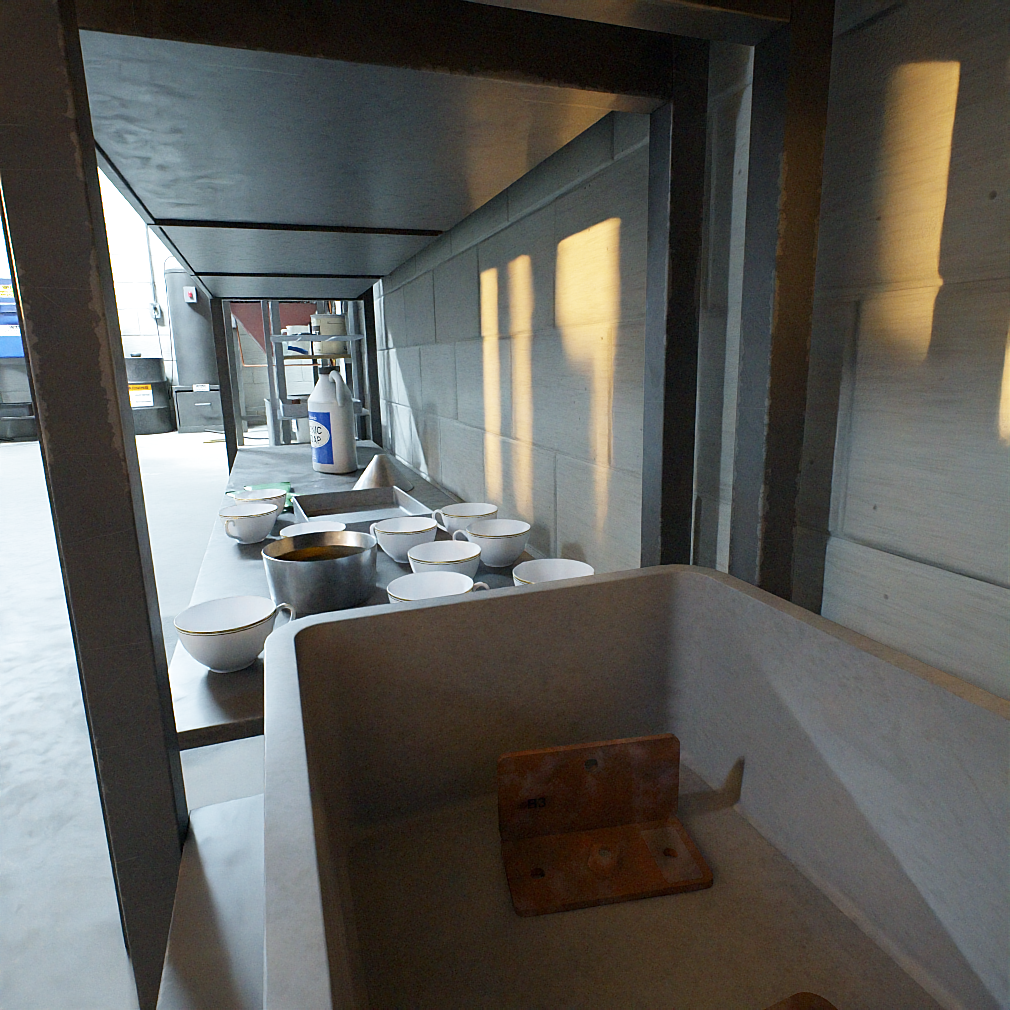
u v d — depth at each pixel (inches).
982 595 18.00
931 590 19.40
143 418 198.60
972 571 18.17
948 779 12.51
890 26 19.00
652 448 27.49
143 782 16.65
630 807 17.02
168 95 23.40
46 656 47.26
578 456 41.07
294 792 9.97
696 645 19.75
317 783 13.69
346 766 17.08
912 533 19.82
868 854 14.21
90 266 14.22
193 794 31.66
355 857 16.51
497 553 38.59
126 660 15.97
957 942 12.38
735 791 18.25
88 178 14.15
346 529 44.74
